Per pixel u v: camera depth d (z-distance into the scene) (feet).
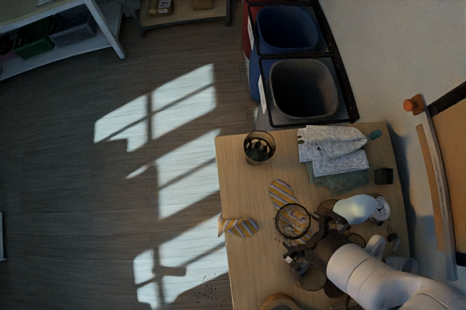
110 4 5.824
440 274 1.716
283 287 2.086
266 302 1.959
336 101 3.394
